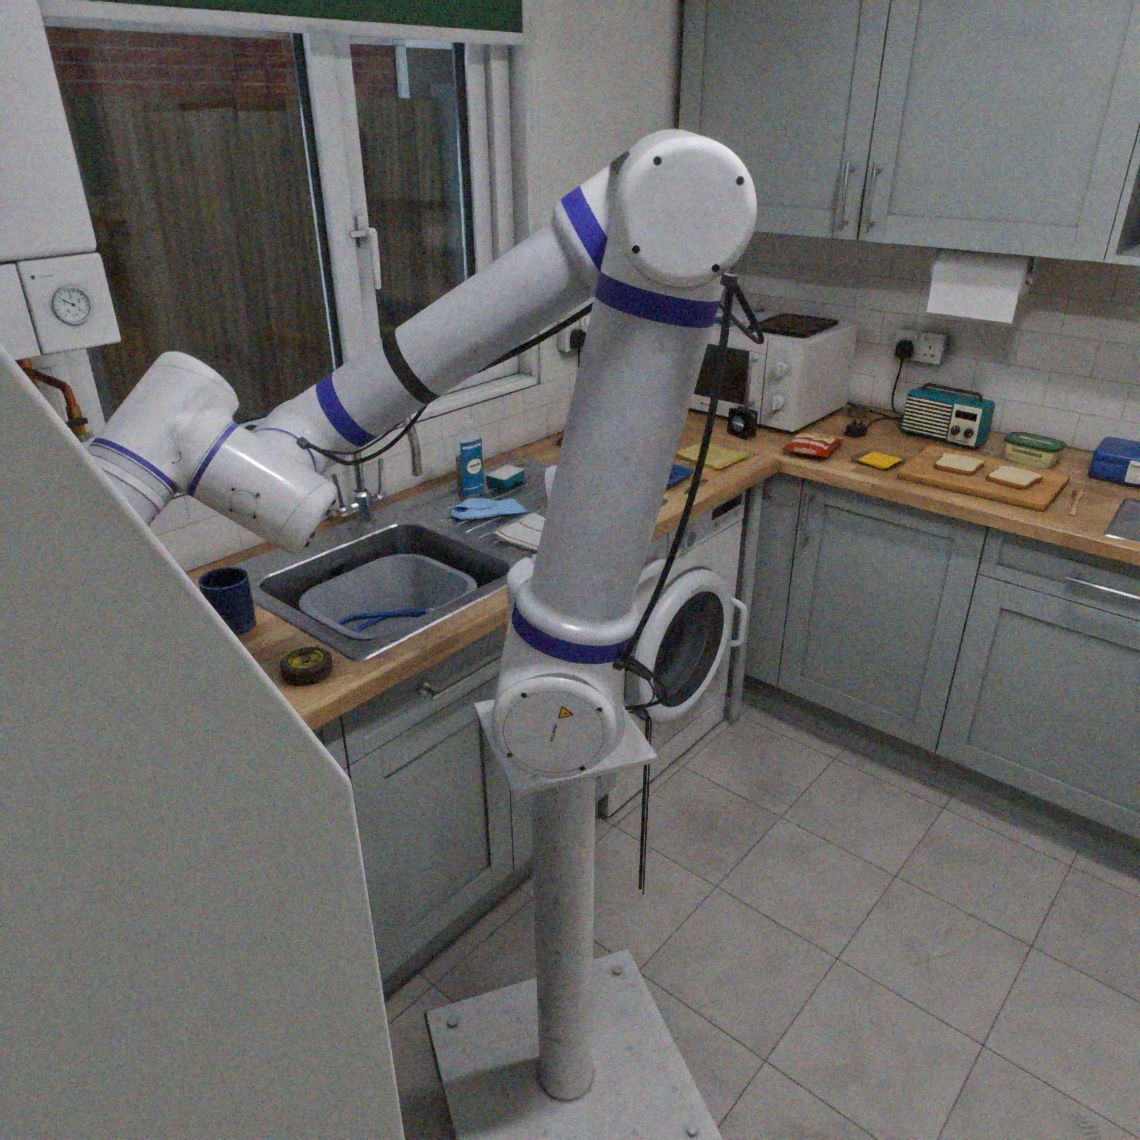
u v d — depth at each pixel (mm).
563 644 1063
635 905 2247
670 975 2068
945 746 2500
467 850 1988
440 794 1854
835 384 2753
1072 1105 1802
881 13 2182
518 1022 1950
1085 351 2438
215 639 66
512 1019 1956
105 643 60
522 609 1089
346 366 1122
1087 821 2375
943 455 2394
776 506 2582
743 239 848
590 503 996
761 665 2830
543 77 2228
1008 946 2137
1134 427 2426
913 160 2259
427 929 1950
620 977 2049
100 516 57
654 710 2413
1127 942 2148
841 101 2321
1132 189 1983
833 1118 1778
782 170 2486
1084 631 2142
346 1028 92
